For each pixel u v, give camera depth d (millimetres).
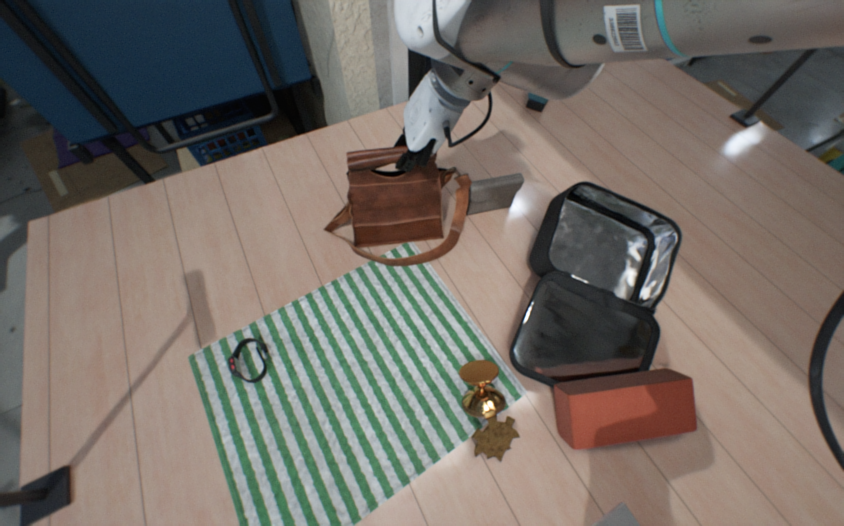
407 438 573
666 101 1062
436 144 542
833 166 1106
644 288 687
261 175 867
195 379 612
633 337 606
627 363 605
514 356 592
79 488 531
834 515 536
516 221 812
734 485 553
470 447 571
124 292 698
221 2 947
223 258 743
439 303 697
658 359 654
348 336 658
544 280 596
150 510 519
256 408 590
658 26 164
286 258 747
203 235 772
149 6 884
